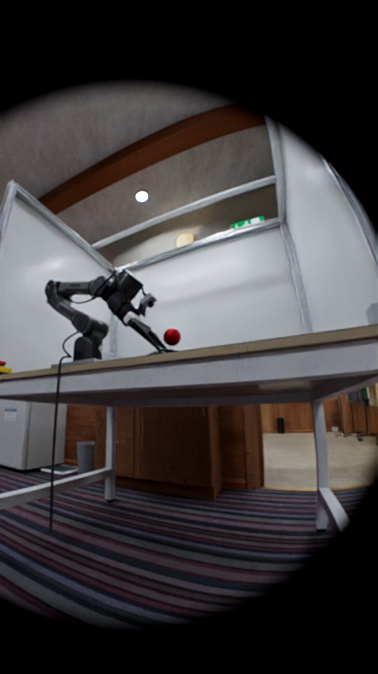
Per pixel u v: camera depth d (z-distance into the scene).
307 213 0.851
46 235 1.407
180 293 1.676
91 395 1.344
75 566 0.817
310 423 6.769
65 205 2.353
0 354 1.081
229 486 1.830
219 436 1.938
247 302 1.424
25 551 0.891
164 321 1.695
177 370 0.474
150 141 1.755
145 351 1.723
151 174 2.169
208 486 1.553
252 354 0.408
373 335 0.308
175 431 1.756
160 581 0.735
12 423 2.391
